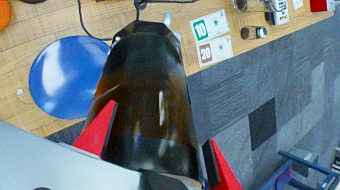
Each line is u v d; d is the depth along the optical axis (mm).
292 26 814
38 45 402
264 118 2320
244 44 683
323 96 3120
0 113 383
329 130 3561
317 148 3380
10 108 392
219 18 613
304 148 3061
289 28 804
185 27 563
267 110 2323
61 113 433
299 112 2743
